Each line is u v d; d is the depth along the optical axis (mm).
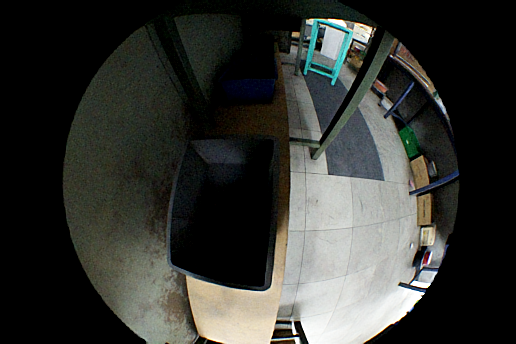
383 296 338
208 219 390
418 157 550
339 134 775
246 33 538
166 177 325
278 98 553
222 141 317
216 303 292
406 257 423
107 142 97
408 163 709
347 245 562
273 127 492
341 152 729
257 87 452
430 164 377
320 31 1345
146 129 209
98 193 83
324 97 907
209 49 326
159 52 113
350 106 293
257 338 218
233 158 406
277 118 507
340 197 648
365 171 686
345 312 379
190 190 339
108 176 112
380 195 635
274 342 259
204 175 421
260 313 280
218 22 223
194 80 265
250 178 418
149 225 240
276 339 258
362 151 733
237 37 541
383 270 451
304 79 1011
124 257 120
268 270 216
